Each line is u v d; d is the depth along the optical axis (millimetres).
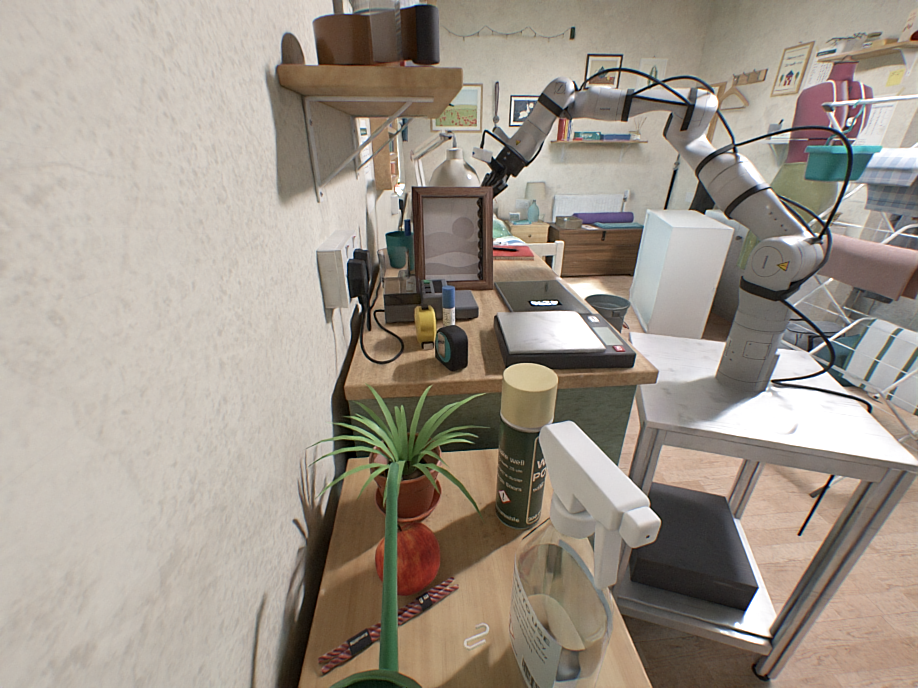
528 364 445
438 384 611
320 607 408
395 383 605
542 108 993
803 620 902
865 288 1294
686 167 4036
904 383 1696
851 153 722
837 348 2188
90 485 171
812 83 2718
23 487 143
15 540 140
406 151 3877
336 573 440
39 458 150
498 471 476
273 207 398
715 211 3122
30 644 143
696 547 1074
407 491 465
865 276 1291
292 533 413
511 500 470
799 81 2793
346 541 476
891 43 2110
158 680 208
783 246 751
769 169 3081
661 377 937
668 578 1049
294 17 496
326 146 640
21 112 148
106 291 184
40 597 148
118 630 183
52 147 160
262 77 384
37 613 146
